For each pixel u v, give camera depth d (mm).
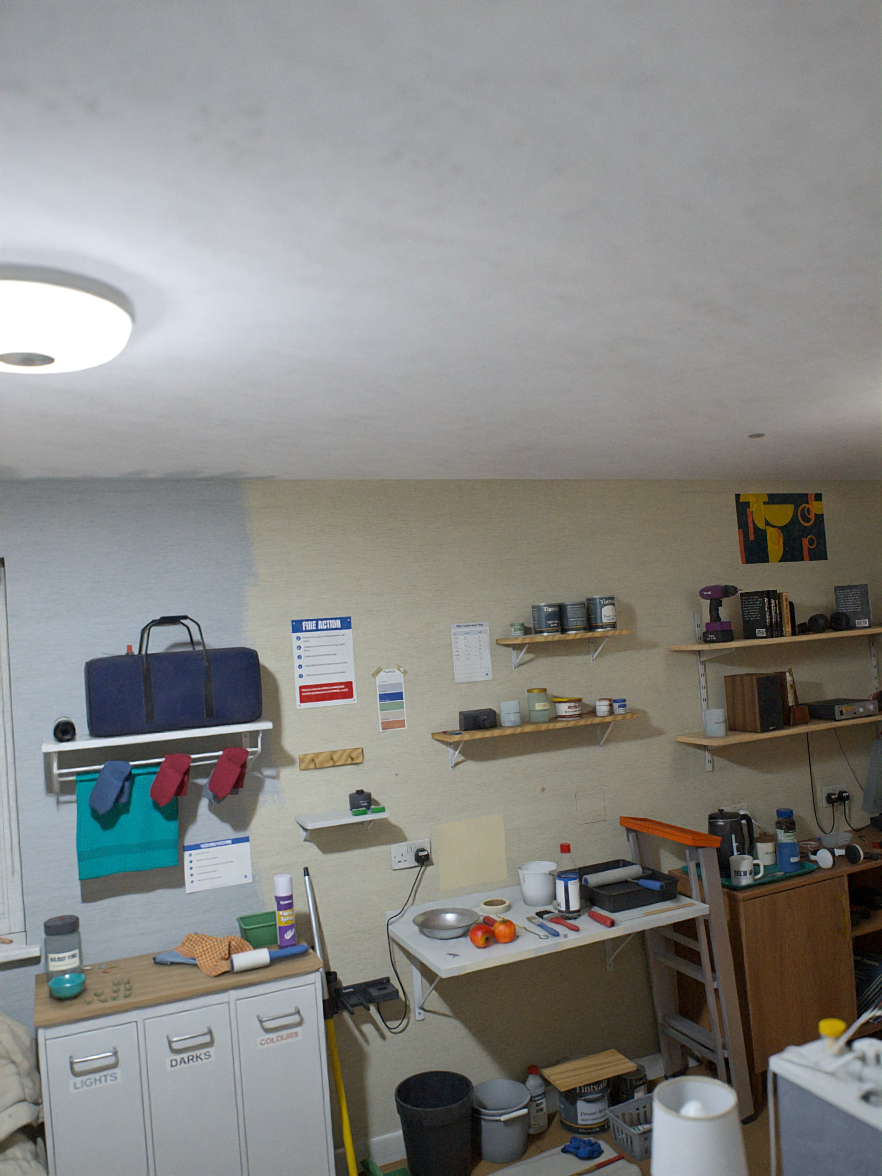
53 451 2371
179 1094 2421
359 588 3130
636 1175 2789
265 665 2983
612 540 3554
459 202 1147
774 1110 3140
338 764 3041
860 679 4026
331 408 2148
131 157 979
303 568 3057
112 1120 2349
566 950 3344
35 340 1315
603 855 3435
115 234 1160
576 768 3416
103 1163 2332
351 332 1617
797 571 3922
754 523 3844
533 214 1196
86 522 2795
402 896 3110
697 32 831
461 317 1580
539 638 3199
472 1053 3168
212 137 953
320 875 3003
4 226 1111
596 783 3446
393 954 3082
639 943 3471
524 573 3389
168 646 2865
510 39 826
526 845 3310
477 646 3288
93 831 2628
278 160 1011
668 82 911
